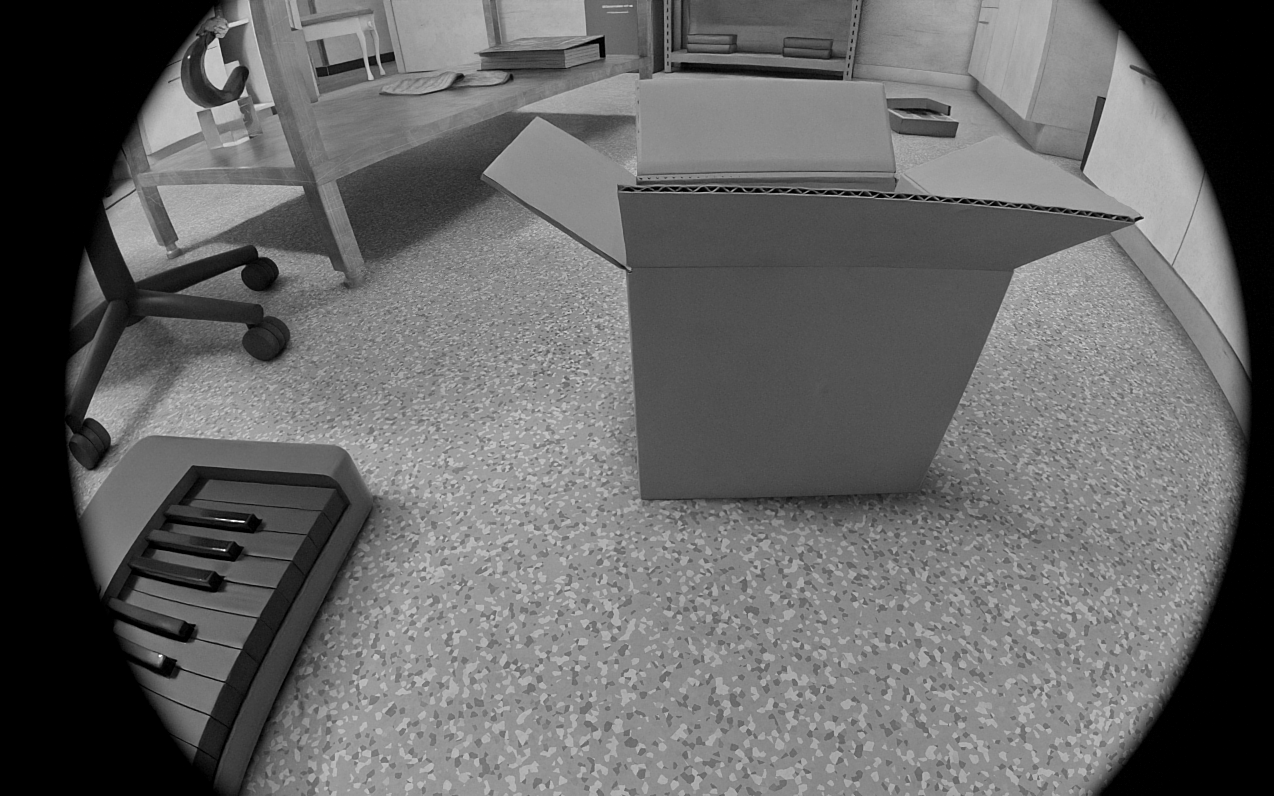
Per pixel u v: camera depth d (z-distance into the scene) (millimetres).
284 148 791
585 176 389
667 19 2553
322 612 380
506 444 524
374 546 429
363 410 569
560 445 522
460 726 320
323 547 420
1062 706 312
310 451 415
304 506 389
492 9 1692
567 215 316
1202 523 415
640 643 365
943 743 303
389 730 315
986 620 367
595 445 521
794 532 436
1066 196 345
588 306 739
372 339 684
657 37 2653
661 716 326
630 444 521
